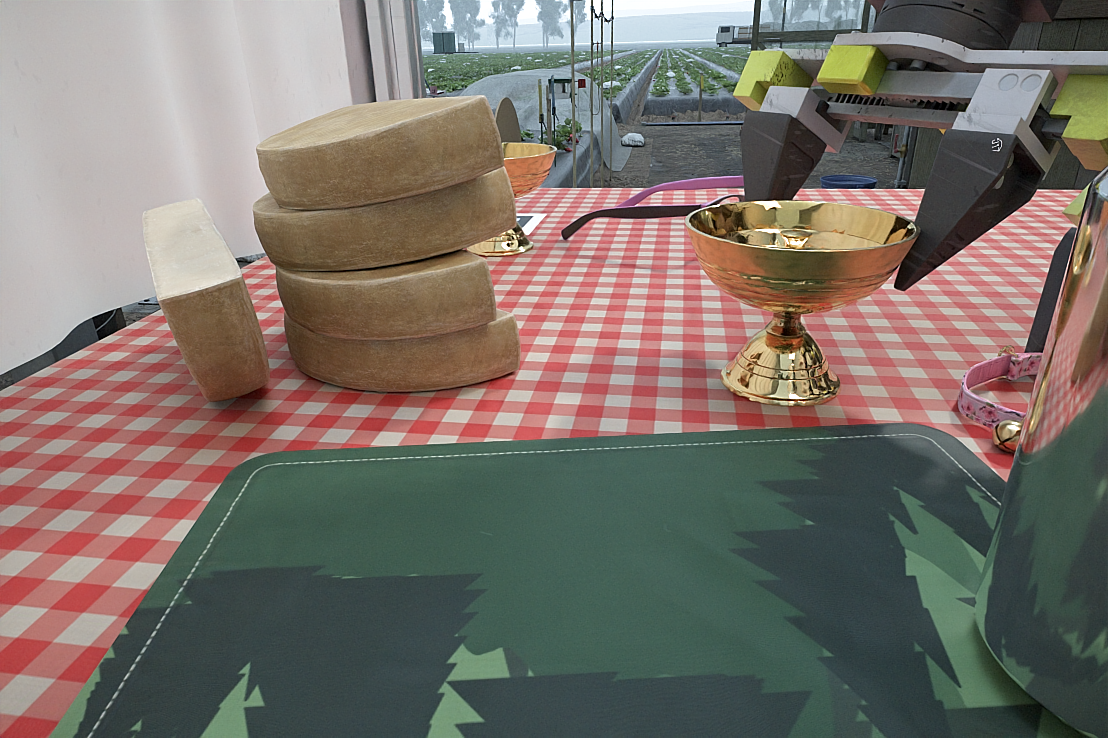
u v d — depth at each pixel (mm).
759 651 178
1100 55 248
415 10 710
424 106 288
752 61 355
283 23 579
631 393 313
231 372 275
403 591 201
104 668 178
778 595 195
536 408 302
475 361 316
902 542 214
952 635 181
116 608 199
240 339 264
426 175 275
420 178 276
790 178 340
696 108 9338
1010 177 273
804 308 273
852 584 199
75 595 204
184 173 462
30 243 369
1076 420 135
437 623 189
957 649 177
